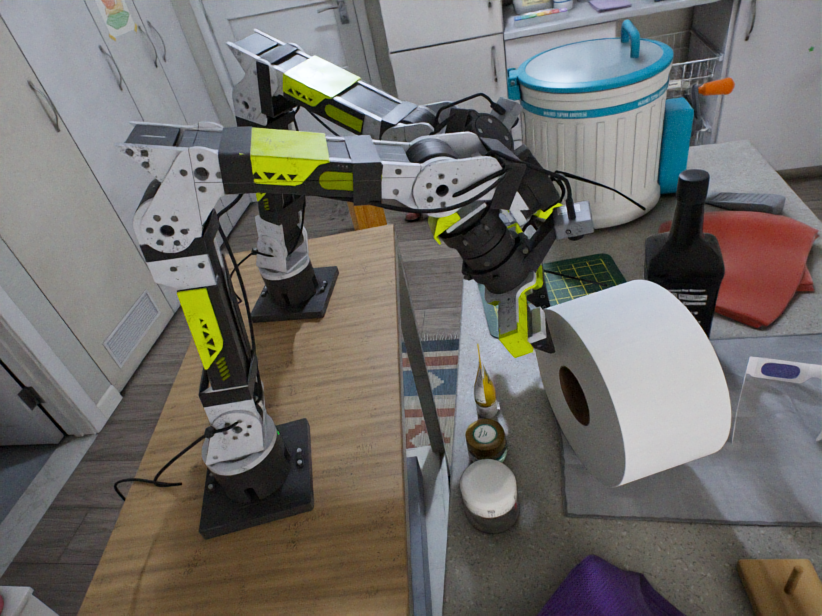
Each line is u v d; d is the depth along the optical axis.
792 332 0.778
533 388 0.788
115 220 2.424
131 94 2.589
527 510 0.647
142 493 0.768
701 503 0.614
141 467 0.805
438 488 1.558
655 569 0.572
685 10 2.699
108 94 2.442
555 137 0.983
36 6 2.109
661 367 0.536
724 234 0.924
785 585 0.518
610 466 0.588
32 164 2.034
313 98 0.703
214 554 0.673
